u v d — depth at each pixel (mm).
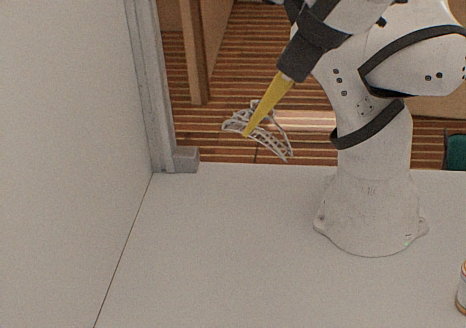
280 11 3864
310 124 3109
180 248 1312
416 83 1071
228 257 1291
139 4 1273
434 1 1084
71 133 1066
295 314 1192
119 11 1244
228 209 1384
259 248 1305
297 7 858
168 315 1198
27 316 951
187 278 1257
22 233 928
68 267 1075
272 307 1204
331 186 1278
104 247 1219
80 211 1111
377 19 836
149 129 1412
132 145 1340
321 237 1321
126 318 1196
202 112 3199
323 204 1371
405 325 1168
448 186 1414
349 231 1274
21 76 908
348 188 1235
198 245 1316
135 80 1342
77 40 1074
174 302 1219
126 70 1291
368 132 1152
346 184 1235
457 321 1171
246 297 1222
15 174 903
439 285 1228
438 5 1083
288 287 1235
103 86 1185
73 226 1087
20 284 928
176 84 3372
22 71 910
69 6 1042
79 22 1079
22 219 926
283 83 888
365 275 1250
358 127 1155
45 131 981
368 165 1188
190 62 3123
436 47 1045
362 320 1178
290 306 1204
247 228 1344
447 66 1047
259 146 3007
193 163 1451
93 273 1174
